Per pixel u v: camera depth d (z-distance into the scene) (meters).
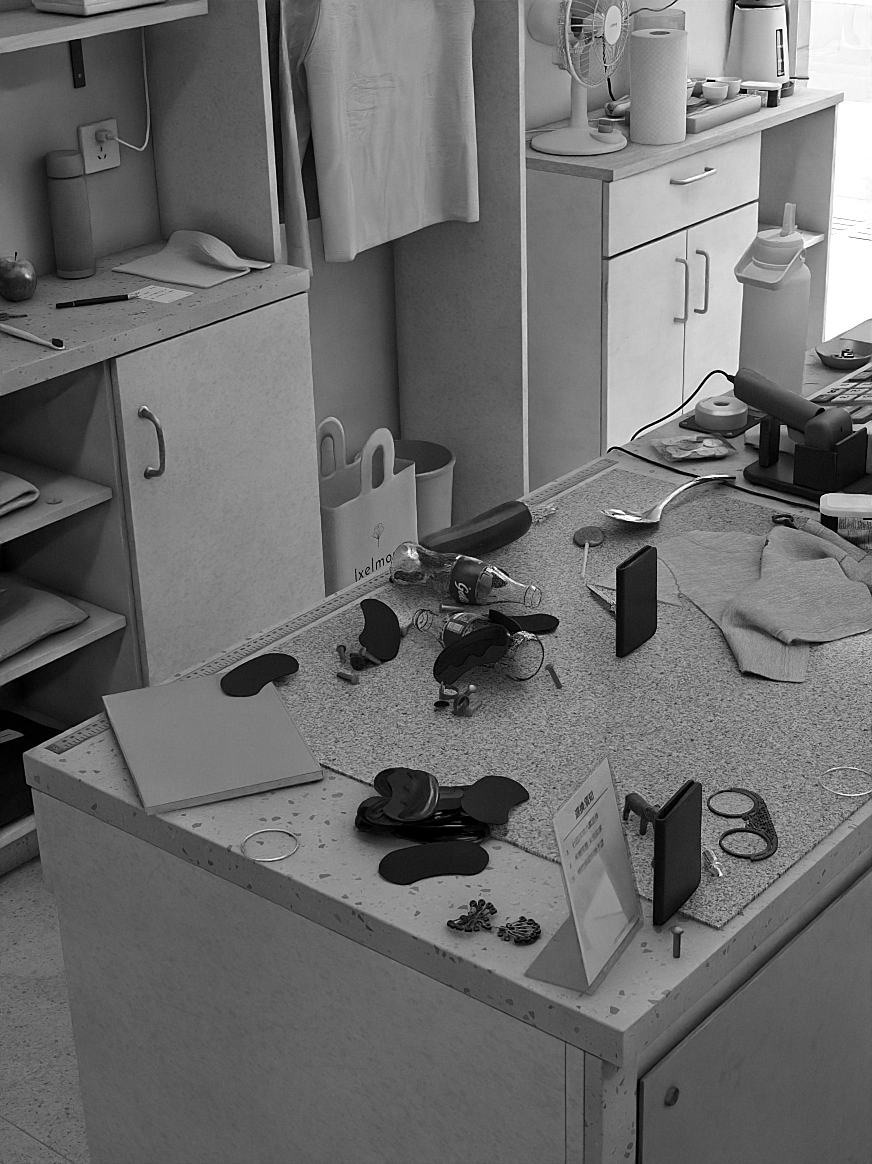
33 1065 2.876
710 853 1.679
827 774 1.818
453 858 1.705
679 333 4.472
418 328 4.221
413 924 1.623
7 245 3.399
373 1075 1.714
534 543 2.323
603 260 4.182
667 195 4.288
